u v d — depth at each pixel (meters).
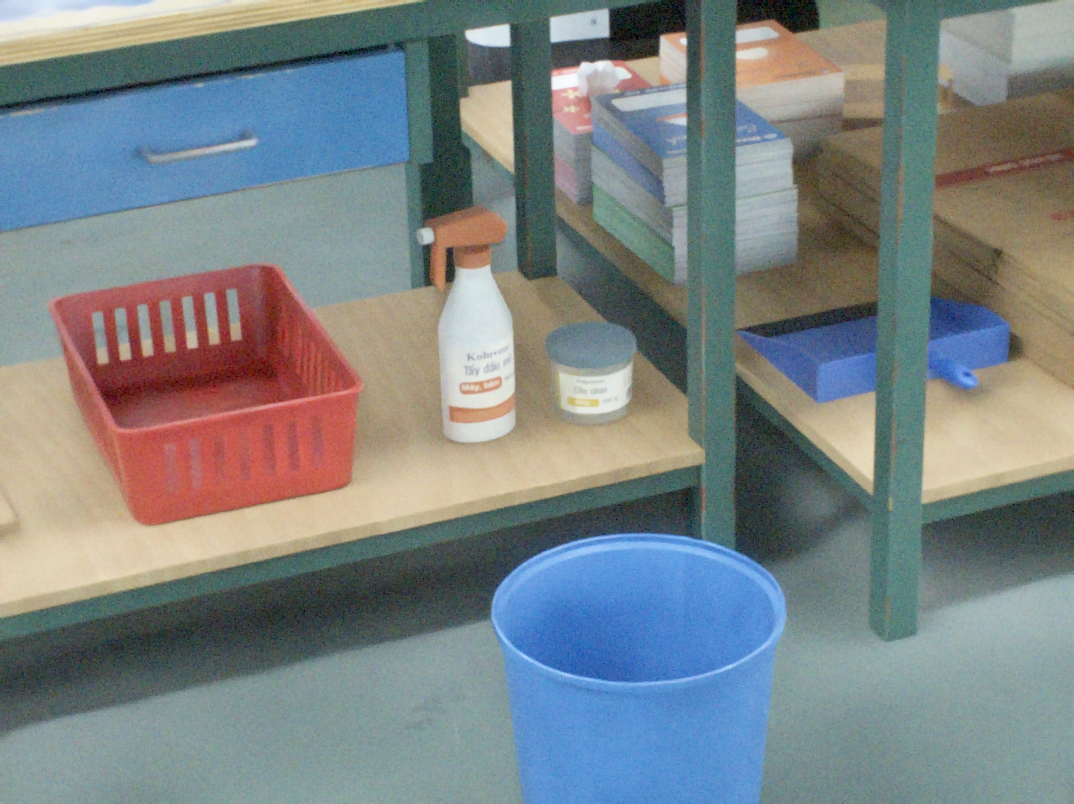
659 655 2.560
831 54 4.077
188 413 3.048
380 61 2.600
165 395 3.091
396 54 2.603
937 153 3.414
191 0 2.513
